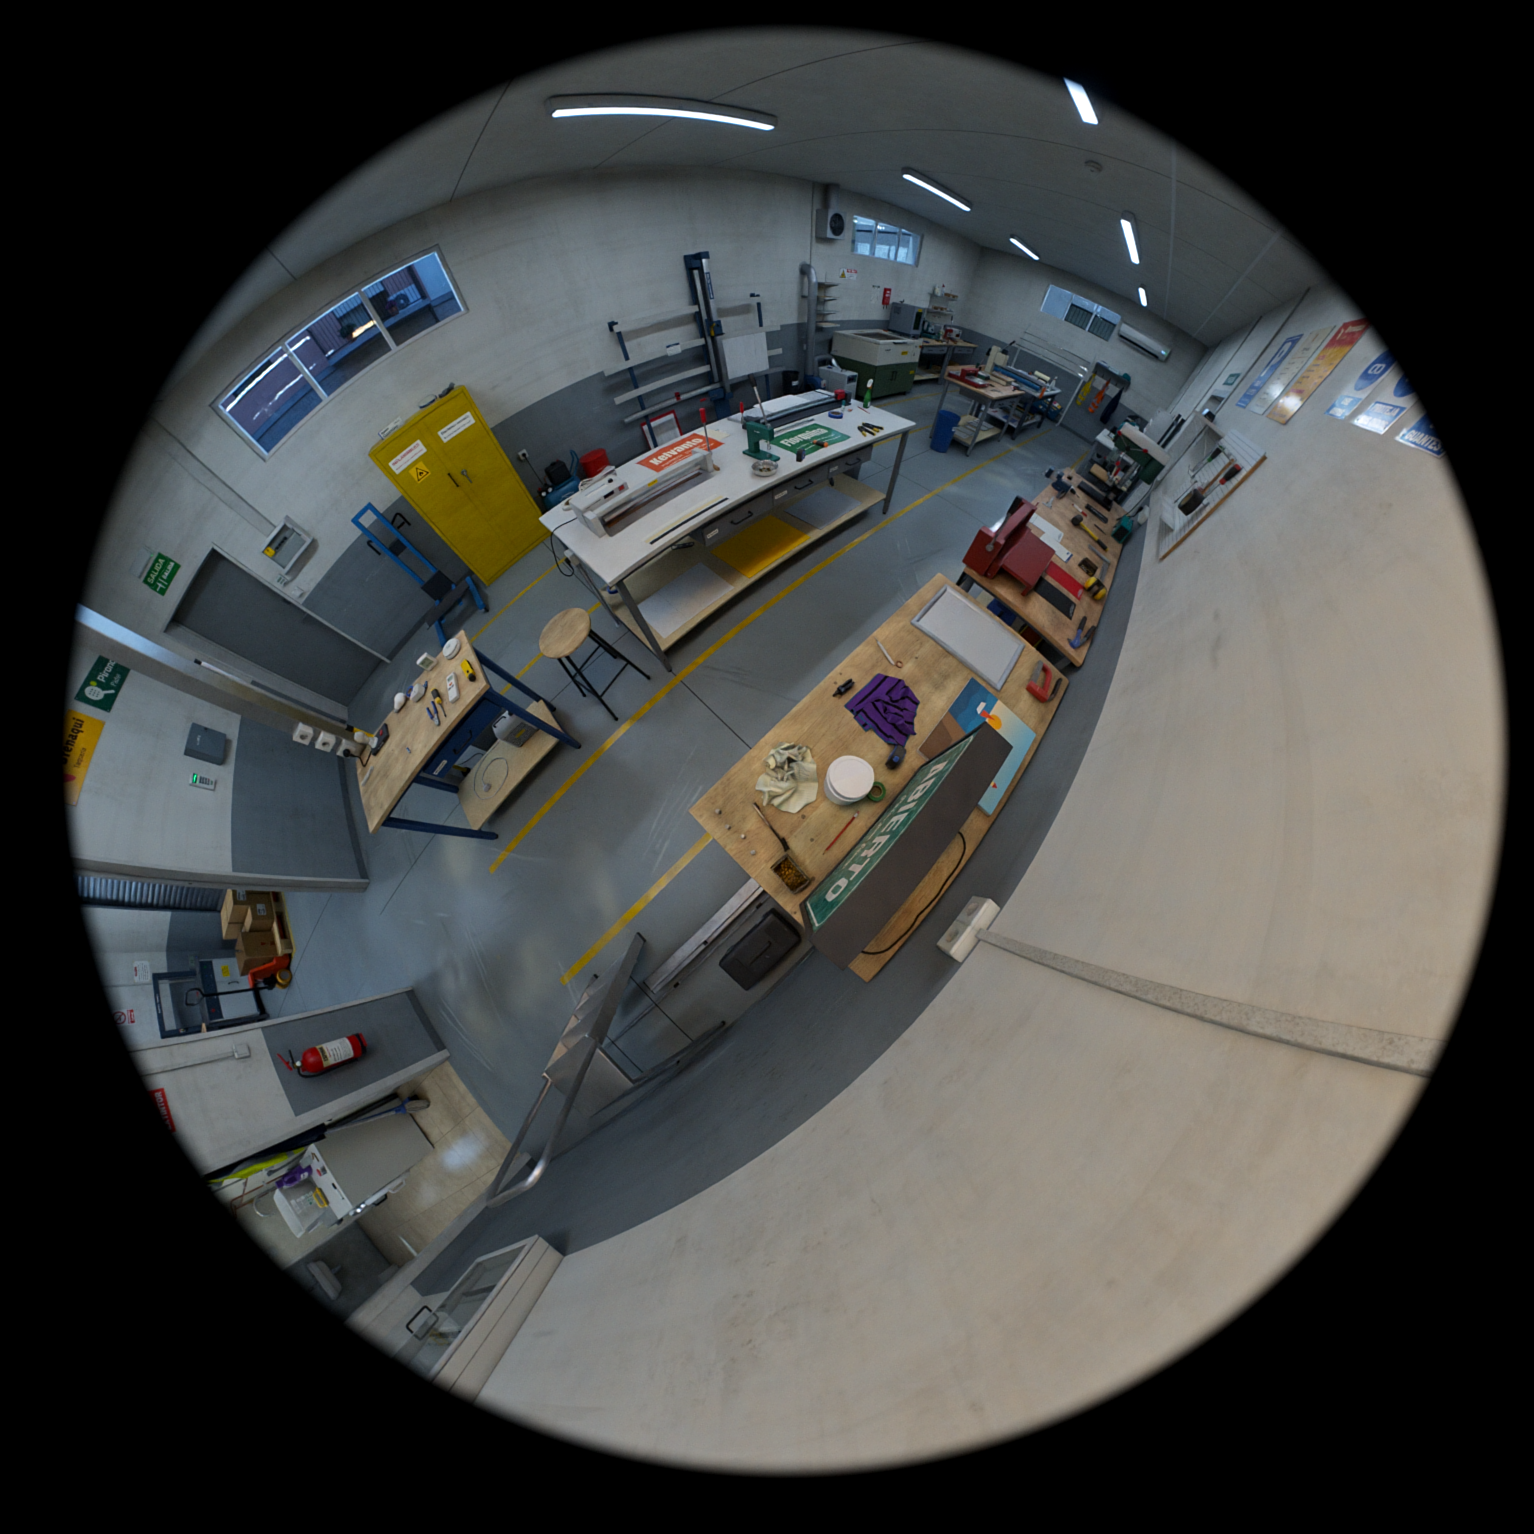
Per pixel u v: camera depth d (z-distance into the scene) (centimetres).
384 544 158.3
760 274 180.1
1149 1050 17.5
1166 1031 17.3
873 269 216.8
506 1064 129.4
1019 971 46.0
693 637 220.4
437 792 184.6
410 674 218.2
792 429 169.2
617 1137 95.9
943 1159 25.0
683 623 202.4
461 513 179.6
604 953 159.2
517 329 115.2
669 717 202.4
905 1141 31.8
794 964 160.0
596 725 200.8
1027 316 281.6
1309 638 17.5
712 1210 35.3
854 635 221.3
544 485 250.8
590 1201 52.3
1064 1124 18.5
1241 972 13.6
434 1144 91.6
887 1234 18.2
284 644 119.4
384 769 98.4
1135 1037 20.1
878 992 79.4
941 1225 16.2
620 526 135.9
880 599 231.9
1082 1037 26.2
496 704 124.5
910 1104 38.3
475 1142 101.5
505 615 233.2
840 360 324.0
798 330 270.3
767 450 158.5
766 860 97.2
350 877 142.5
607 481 129.2
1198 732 38.7
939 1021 52.0
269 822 89.2
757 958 145.9
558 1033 141.1
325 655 163.6
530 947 157.0
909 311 279.7
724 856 178.0
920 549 251.5
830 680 115.2
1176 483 99.8
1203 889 24.1
